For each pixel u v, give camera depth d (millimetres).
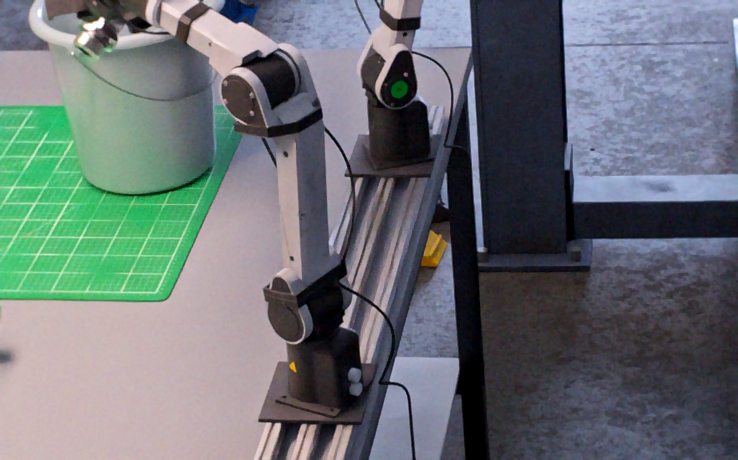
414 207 3084
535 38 4386
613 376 4214
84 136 3189
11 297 2985
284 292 2567
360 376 2636
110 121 3144
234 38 2494
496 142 4509
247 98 2463
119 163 3183
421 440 3664
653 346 4296
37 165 3335
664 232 4596
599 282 4528
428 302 4512
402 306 2902
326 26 5806
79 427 2695
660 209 4571
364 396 2657
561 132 4480
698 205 4555
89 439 2669
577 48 5557
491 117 4483
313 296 2578
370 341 2785
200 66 3160
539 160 4517
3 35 5925
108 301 2961
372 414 2678
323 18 5854
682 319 4376
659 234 4599
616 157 5014
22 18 6019
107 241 3104
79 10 2709
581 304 4457
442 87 3472
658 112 5200
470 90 5389
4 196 3252
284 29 5810
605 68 5439
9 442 2678
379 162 3193
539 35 4382
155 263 3037
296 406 2644
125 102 3122
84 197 3229
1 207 3222
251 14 5897
